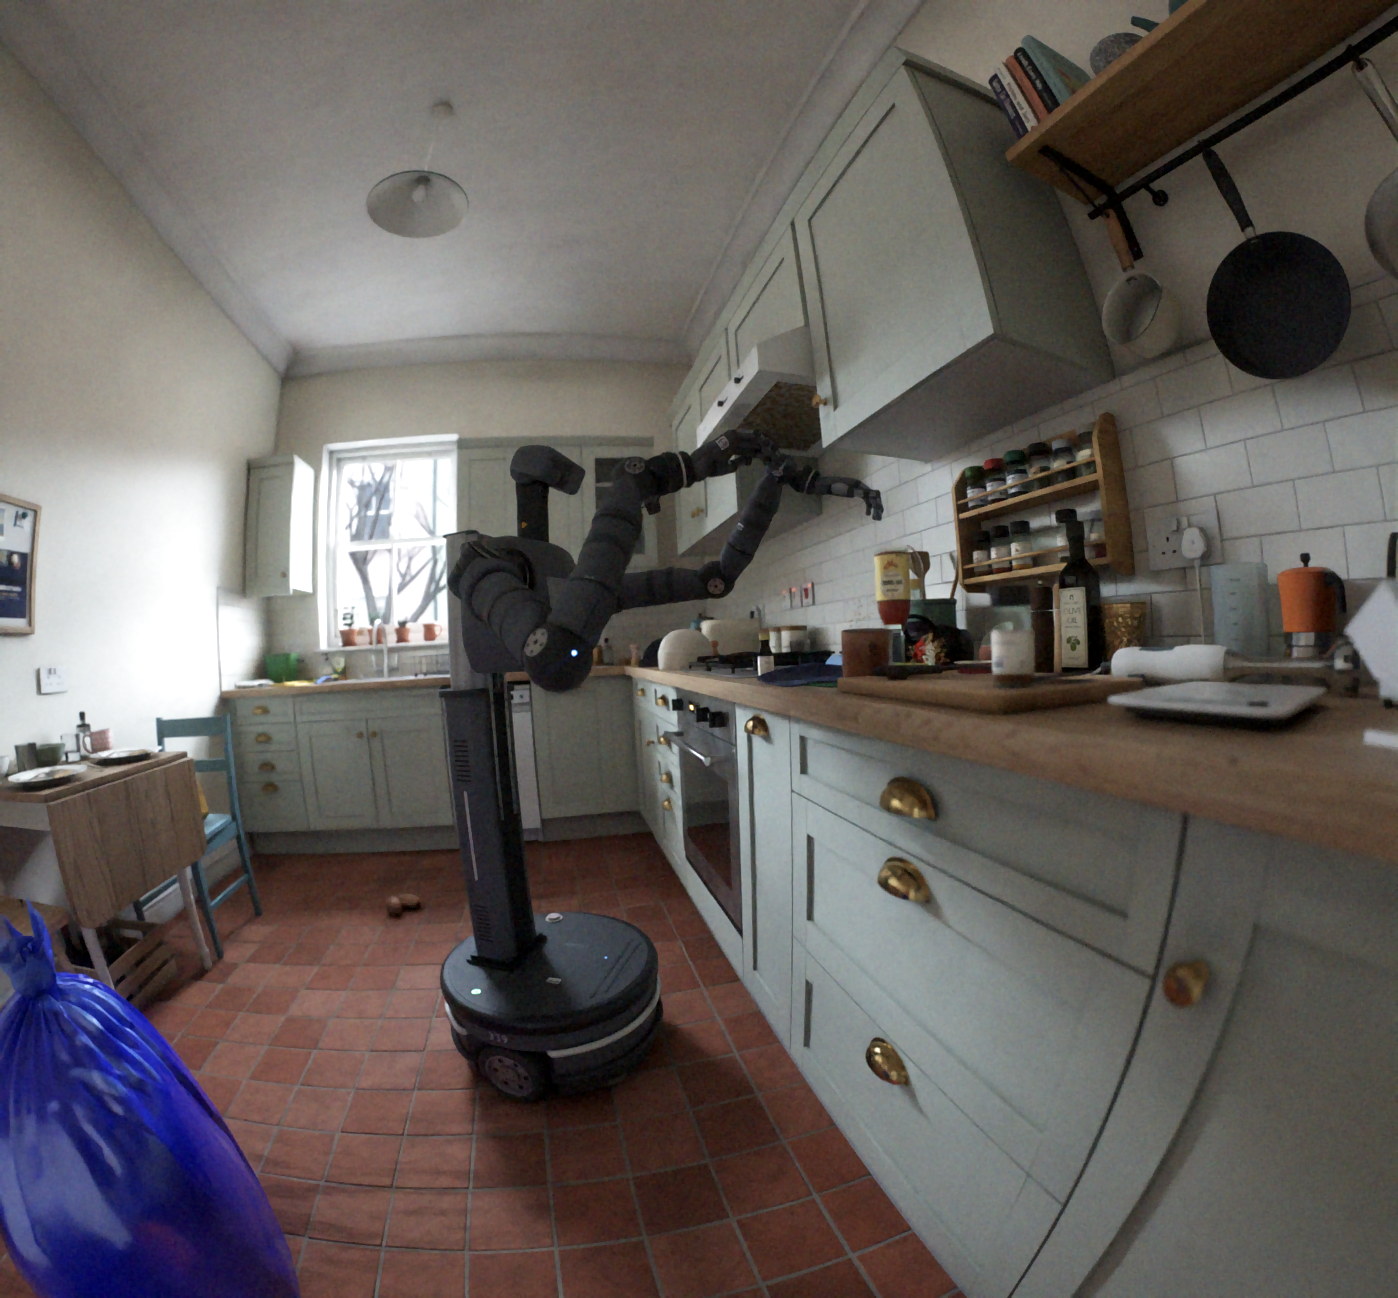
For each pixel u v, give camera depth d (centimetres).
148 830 111.3
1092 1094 33.0
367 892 213.3
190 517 198.9
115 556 145.2
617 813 294.4
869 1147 68.4
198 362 183.1
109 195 81.1
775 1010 108.5
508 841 122.9
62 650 116.1
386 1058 111.1
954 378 86.2
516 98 129.5
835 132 92.2
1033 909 43.5
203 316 176.5
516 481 113.9
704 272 257.8
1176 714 35.0
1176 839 29.8
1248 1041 20.9
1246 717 29.0
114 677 146.6
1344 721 25.4
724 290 268.5
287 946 159.2
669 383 343.7
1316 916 18.1
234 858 222.5
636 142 161.6
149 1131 32.0
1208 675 52.1
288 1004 125.8
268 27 61.2
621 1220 70.7
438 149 147.3
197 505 204.1
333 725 250.4
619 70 122.6
